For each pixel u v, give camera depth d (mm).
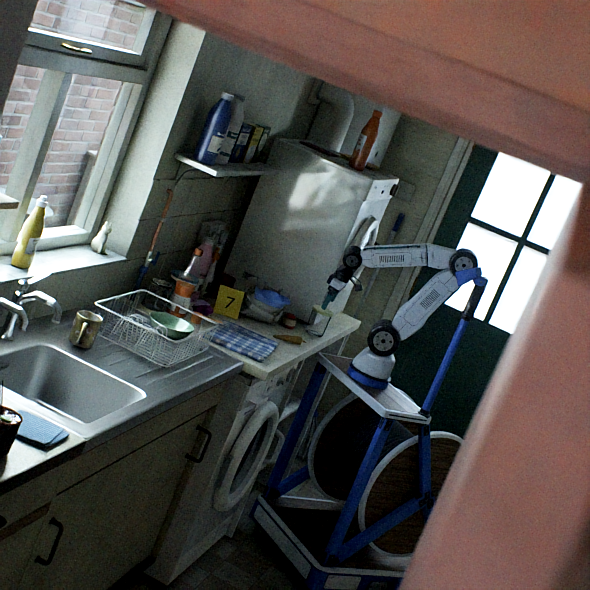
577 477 362
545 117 1113
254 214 4709
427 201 5738
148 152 3891
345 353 5949
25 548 2852
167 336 3756
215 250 4419
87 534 3266
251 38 1208
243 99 4084
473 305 4300
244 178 4765
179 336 3759
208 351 3894
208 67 3931
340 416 4796
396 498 4554
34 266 3448
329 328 4813
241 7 1194
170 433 3665
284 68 4660
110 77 3583
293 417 5273
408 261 4435
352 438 4792
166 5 1280
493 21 1132
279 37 1187
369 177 4563
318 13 1170
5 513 2639
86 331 3433
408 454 4492
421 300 4442
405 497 4578
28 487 2696
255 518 4806
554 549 367
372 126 4599
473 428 1067
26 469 2563
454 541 375
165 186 4011
